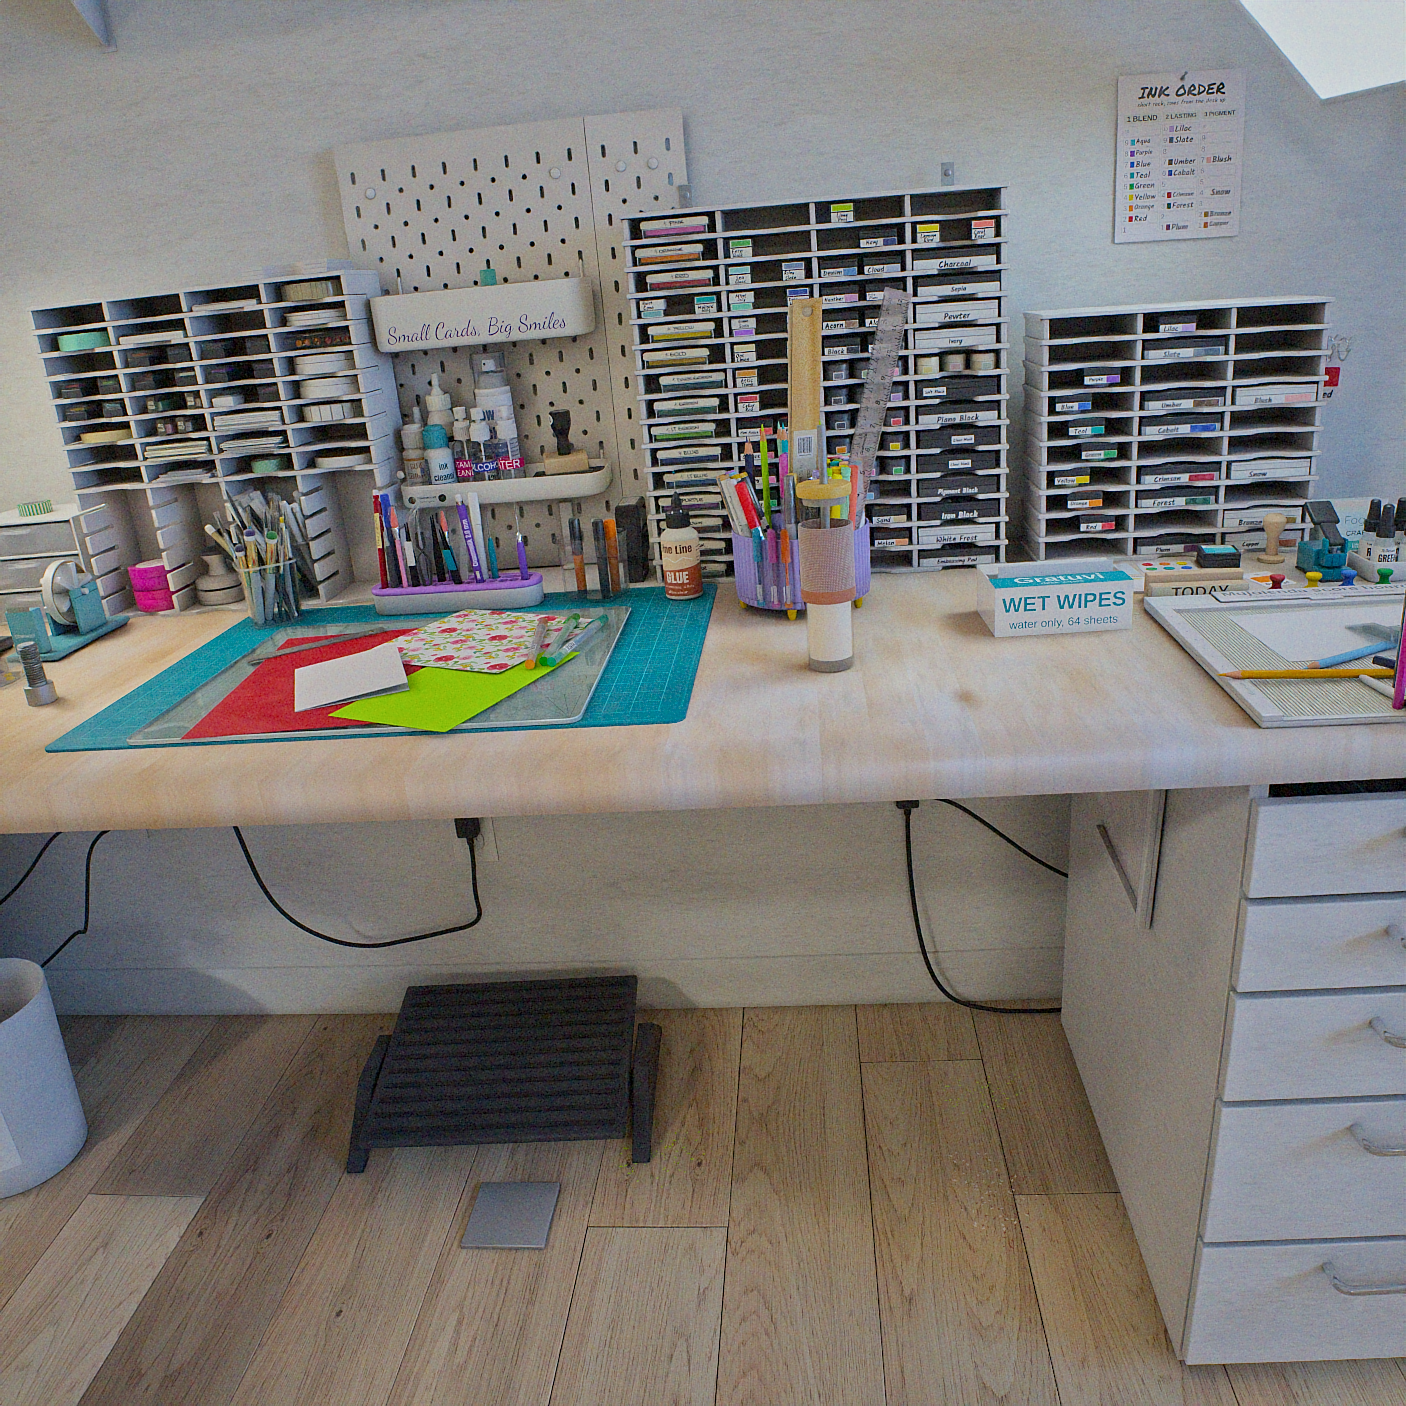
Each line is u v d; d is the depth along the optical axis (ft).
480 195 4.581
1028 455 4.542
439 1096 5.068
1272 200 4.361
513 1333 4.115
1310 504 4.005
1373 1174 3.257
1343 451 4.692
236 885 5.914
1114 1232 4.321
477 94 4.440
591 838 5.646
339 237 4.681
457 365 4.765
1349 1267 3.397
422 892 5.839
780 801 2.881
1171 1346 3.825
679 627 3.987
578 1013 5.459
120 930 6.084
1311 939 2.981
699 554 4.307
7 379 5.004
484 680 3.552
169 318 4.352
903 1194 4.610
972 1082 5.219
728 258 4.328
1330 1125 3.202
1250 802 2.909
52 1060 5.019
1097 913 4.610
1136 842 3.897
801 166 4.454
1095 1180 4.581
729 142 4.441
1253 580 4.002
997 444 4.286
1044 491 4.320
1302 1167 3.264
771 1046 5.595
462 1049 5.315
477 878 5.782
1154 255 4.472
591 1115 4.920
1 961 5.241
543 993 5.596
